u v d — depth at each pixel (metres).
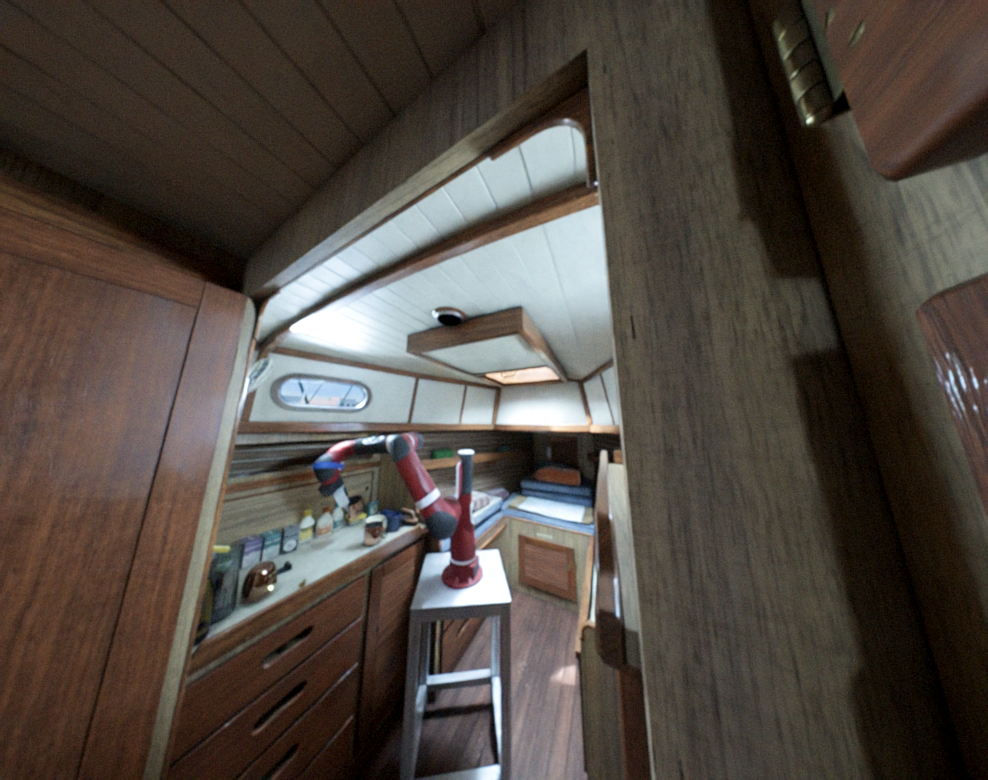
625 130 0.146
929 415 0.066
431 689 1.110
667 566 0.104
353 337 1.052
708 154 0.122
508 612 0.909
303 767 0.747
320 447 1.521
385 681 1.024
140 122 0.319
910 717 0.071
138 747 0.354
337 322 0.913
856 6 0.061
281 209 0.448
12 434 0.295
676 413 0.111
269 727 0.682
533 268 0.594
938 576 0.067
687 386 0.110
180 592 0.398
